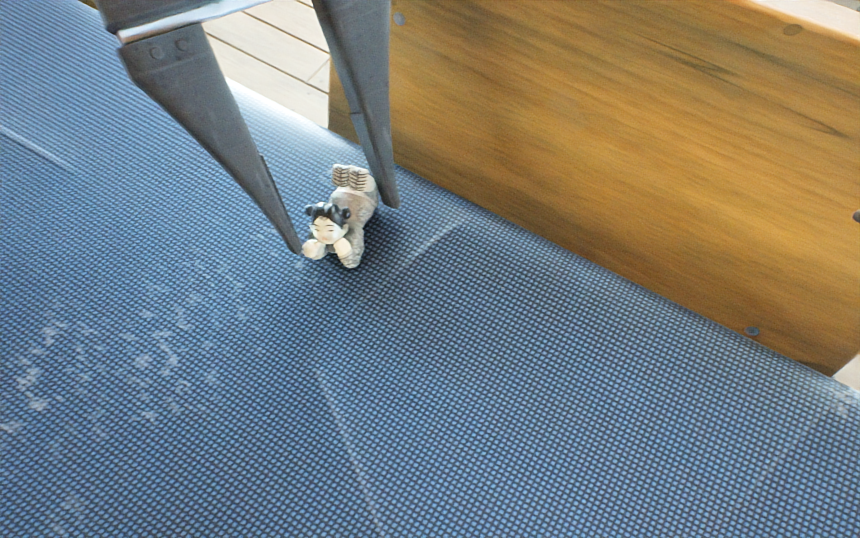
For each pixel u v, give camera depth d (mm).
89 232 336
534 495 278
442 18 377
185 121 277
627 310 323
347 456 283
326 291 325
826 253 350
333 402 295
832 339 381
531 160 407
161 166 360
